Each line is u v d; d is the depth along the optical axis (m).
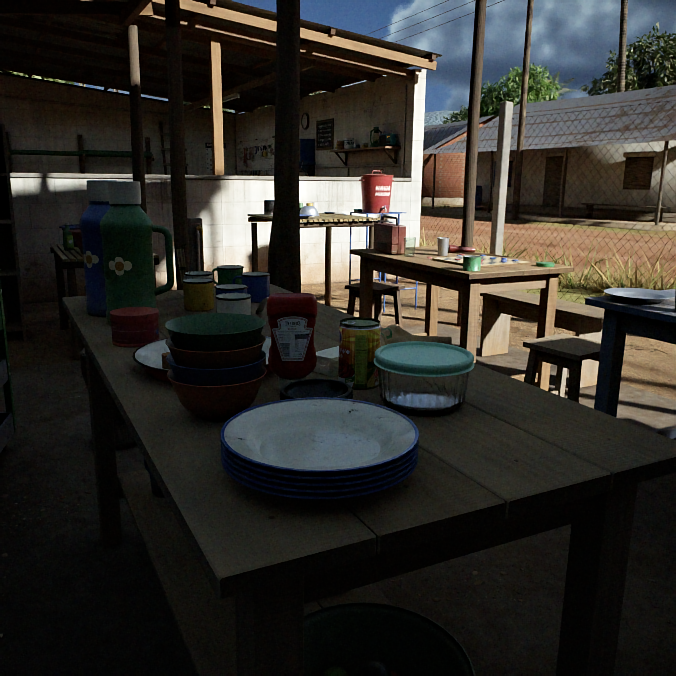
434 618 1.773
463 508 0.728
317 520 0.700
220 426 0.964
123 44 7.906
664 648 1.667
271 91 9.975
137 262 1.568
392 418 0.852
